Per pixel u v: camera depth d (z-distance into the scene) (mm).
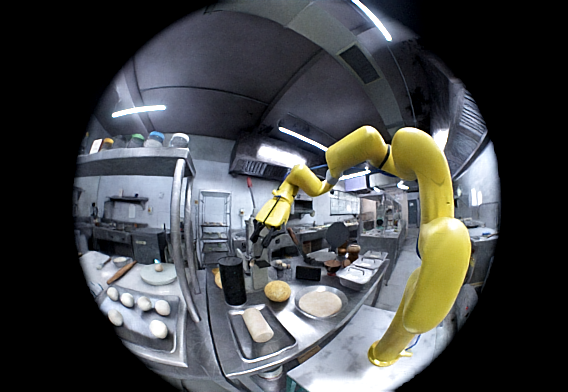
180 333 115
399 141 143
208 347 126
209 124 1736
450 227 55
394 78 550
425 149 102
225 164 2331
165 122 1218
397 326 98
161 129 1333
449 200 79
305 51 588
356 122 1720
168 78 454
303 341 205
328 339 534
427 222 122
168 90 640
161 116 1029
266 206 437
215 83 906
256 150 1851
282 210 405
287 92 1090
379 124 1583
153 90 456
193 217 1920
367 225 4104
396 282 1244
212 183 2171
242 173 2426
